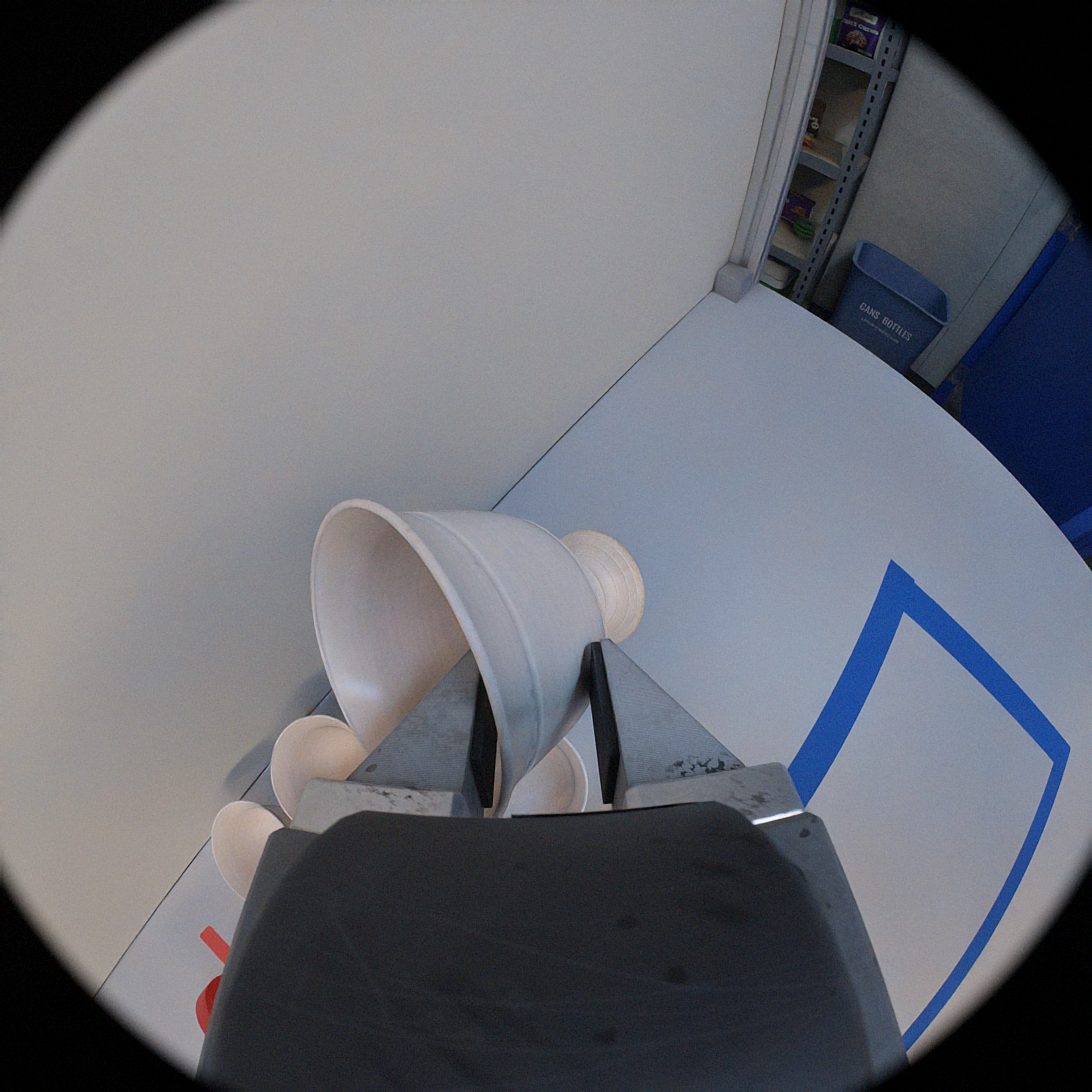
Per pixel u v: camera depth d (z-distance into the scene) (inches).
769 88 9.96
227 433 5.90
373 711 5.07
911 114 23.08
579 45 4.96
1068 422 17.73
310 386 6.78
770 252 44.03
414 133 4.75
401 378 8.49
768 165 13.44
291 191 4.14
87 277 2.67
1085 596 12.39
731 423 16.80
